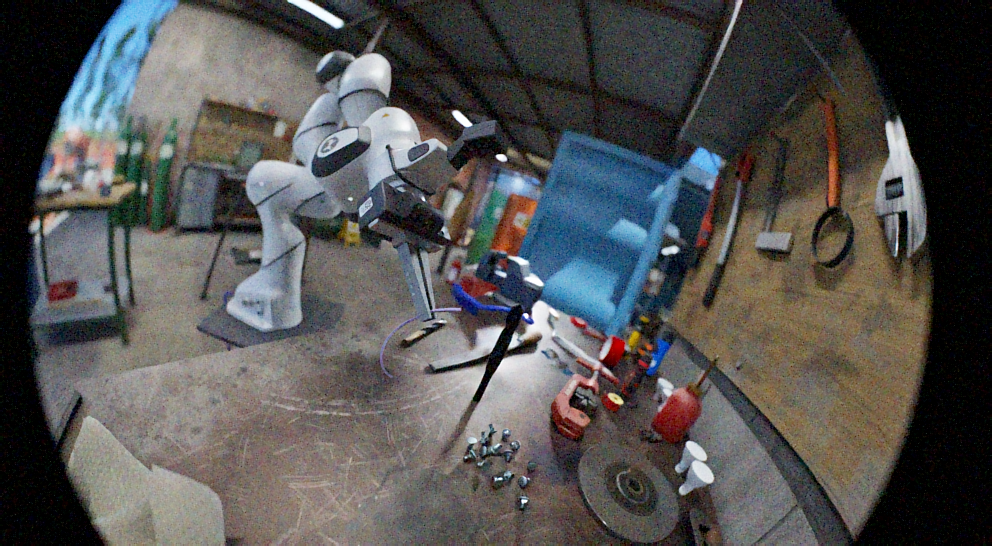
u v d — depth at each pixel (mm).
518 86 2679
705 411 377
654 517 177
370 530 126
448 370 389
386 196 249
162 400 95
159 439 67
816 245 156
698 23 528
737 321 376
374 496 157
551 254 2303
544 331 742
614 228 1999
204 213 1840
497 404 349
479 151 282
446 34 1952
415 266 280
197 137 1543
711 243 647
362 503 146
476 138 257
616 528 165
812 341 140
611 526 168
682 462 272
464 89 2815
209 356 180
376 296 2598
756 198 383
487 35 1790
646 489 221
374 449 205
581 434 332
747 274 384
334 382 264
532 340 594
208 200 1830
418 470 202
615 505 198
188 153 1526
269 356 242
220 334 370
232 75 1511
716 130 526
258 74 1831
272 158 2740
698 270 705
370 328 413
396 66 3078
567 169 2134
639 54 1198
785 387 168
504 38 1775
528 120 3520
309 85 2604
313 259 2806
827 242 130
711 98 416
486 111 3397
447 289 3762
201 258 1540
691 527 140
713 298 531
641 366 451
